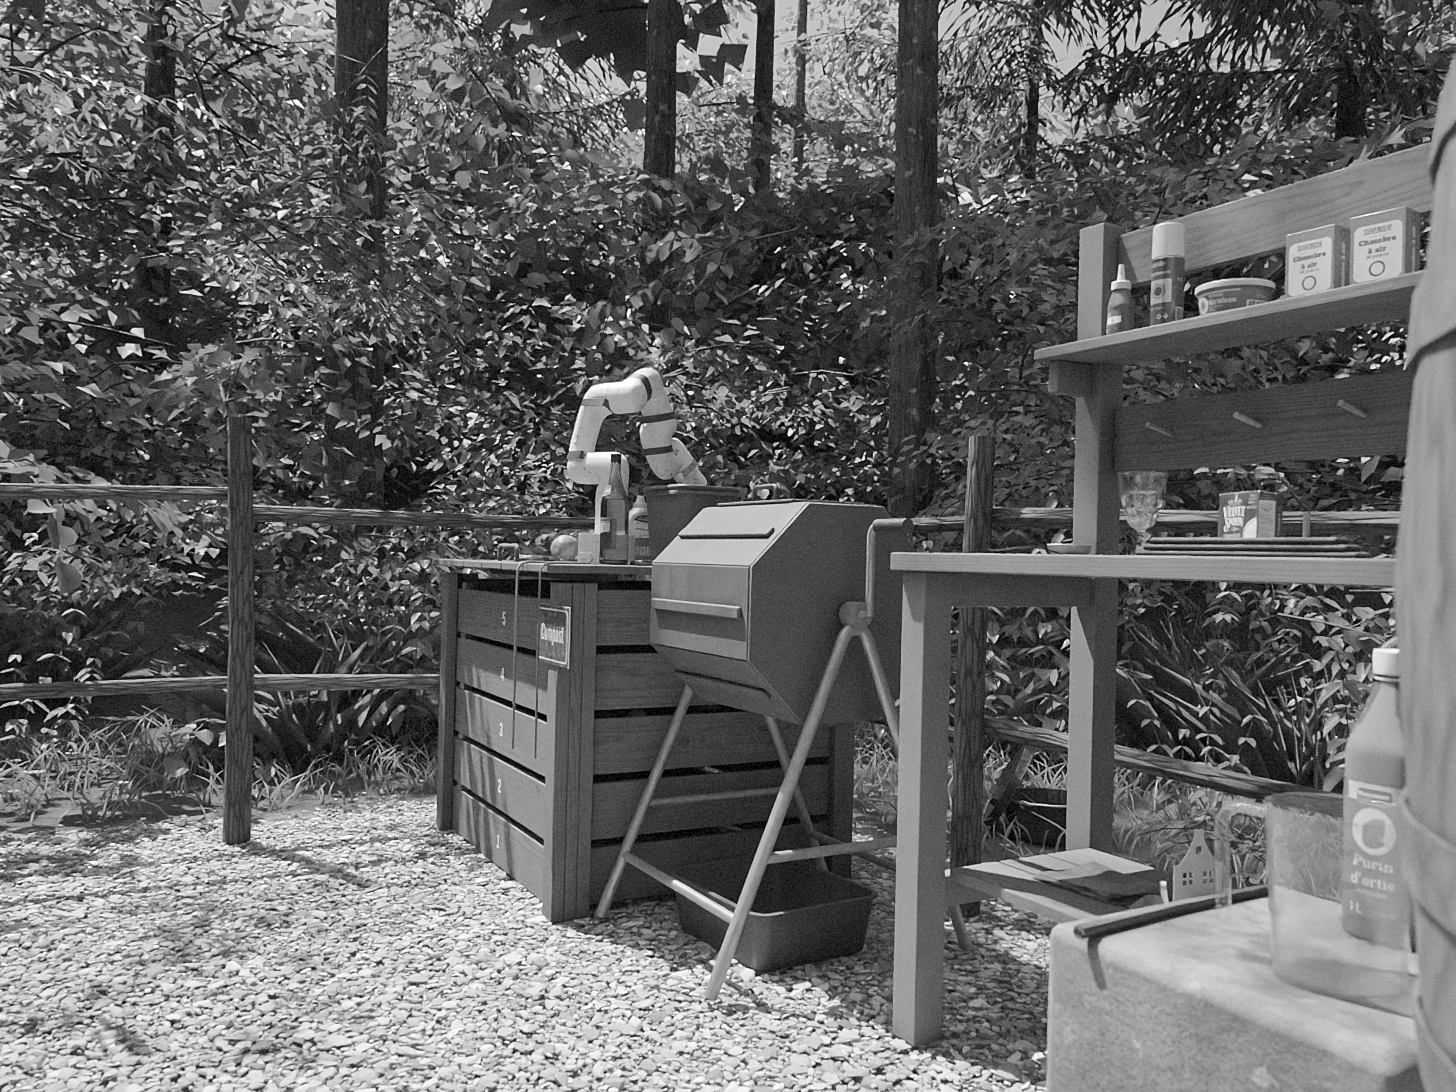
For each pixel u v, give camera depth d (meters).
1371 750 1.047
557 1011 1.978
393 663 4.201
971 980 2.178
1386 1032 0.842
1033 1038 1.917
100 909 2.487
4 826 3.162
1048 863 1.936
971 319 6.910
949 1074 1.763
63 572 2.899
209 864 2.816
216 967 2.140
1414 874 0.525
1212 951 1.011
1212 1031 0.921
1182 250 1.882
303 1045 1.838
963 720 2.561
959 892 1.918
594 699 2.488
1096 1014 1.027
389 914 2.473
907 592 1.903
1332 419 1.709
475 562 2.894
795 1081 1.735
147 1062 1.745
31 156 11.209
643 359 5.582
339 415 5.998
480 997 2.042
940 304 8.978
